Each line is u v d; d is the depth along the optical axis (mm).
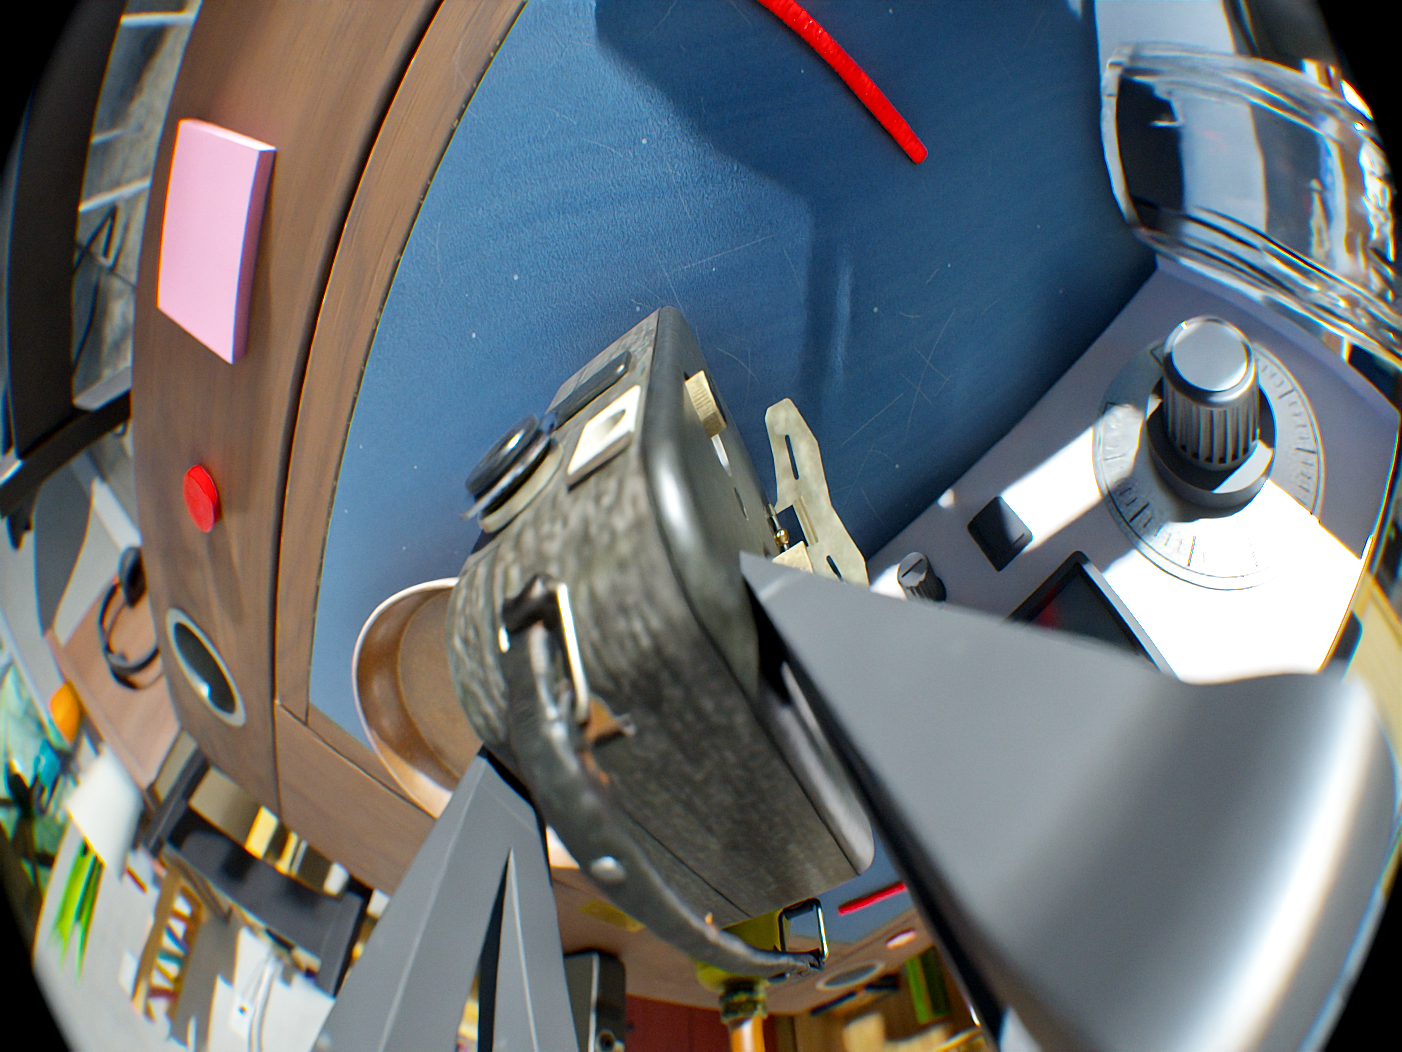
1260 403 68
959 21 101
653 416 66
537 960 54
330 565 182
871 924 397
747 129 123
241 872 330
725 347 153
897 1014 1421
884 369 158
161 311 112
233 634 200
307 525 172
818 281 144
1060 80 105
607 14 104
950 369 158
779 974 71
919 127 121
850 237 138
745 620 57
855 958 454
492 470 69
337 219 121
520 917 56
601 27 106
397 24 93
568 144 122
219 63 73
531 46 106
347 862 329
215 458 151
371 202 120
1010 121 116
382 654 188
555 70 111
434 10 97
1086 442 134
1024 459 155
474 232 131
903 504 182
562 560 57
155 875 523
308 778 265
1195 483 85
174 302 105
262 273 121
